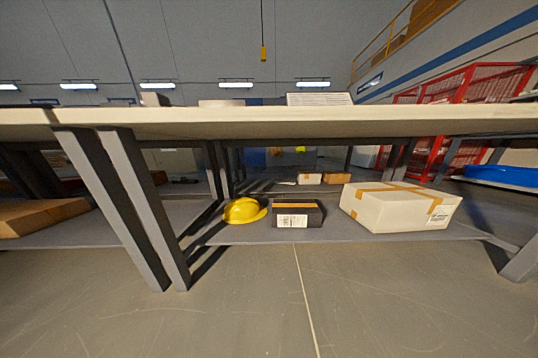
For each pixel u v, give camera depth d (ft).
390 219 2.022
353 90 15.613
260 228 2.297
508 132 4.111
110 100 16.966
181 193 4.078
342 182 4.822
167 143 3.061
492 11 5.830
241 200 2.635
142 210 1.270
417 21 10.027
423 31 8.416
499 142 5.747
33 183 3.387
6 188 4.636
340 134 2.112
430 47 8.092
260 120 0.876
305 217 2.202
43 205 2.578
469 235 2.052
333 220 2.509
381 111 0.866
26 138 2.047
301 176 4.718
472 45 6.426
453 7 7.017
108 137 1.014
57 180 3.768
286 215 2.200
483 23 6.082
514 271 1.820
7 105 2.866
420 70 8.658
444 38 7.439
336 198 3.536
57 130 0.989
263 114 0.862
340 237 2.047
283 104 8.751
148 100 0.917
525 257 1.738
